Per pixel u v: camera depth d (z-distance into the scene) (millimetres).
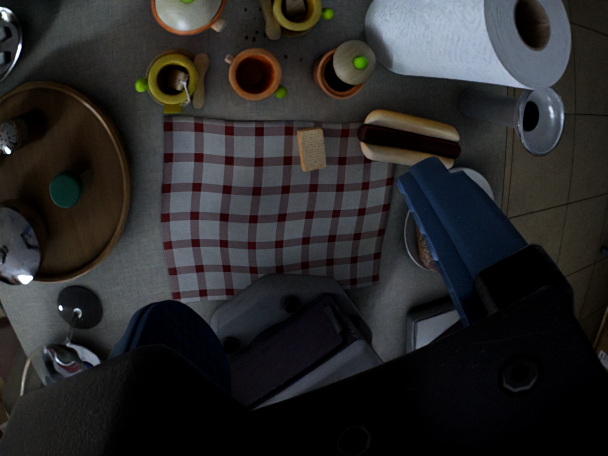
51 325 468
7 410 525
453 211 65
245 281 522
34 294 445
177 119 423
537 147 409
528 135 413
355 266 560
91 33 357
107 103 394
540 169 1549
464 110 504
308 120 466
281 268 530
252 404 407
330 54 398
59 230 405
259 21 406
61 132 367
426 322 614
